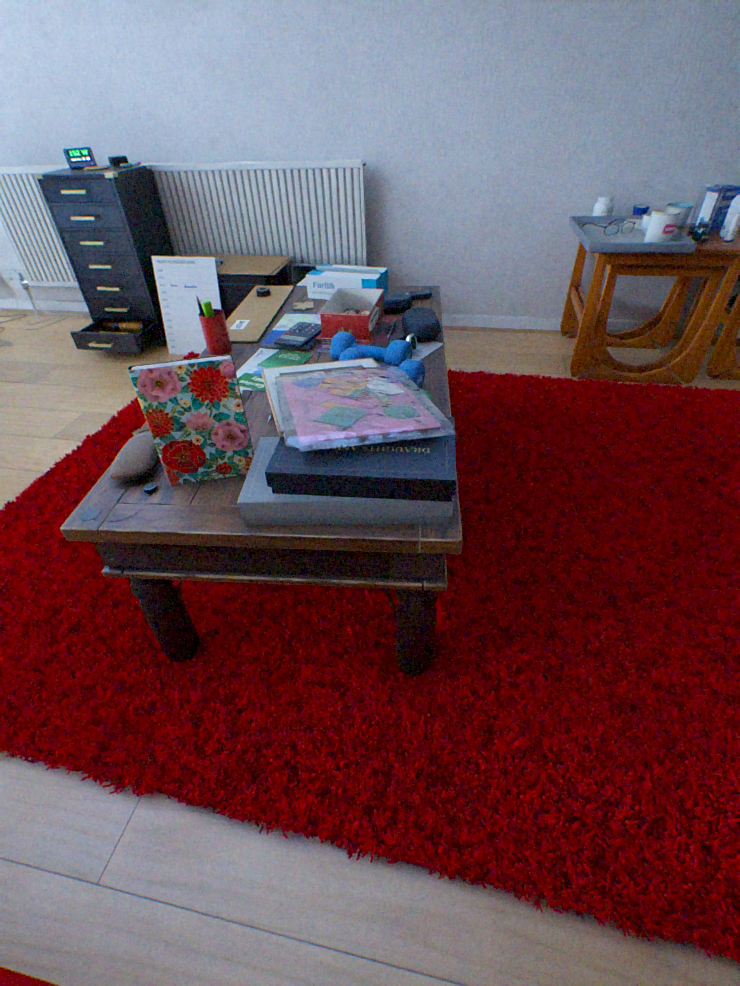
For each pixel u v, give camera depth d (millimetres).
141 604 958
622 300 2253
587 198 2038
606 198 1920
